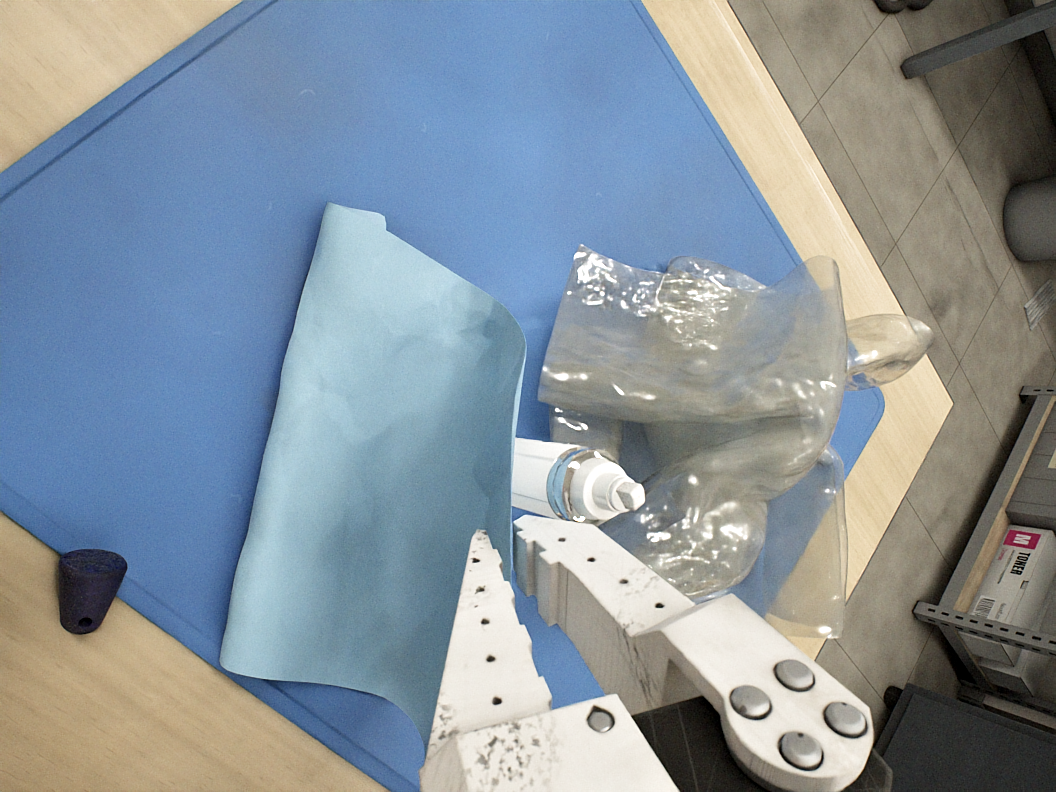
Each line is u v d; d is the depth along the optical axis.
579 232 0.301
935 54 1.813
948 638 1.935
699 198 0.336
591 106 0.304
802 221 0.377
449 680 0.125
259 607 0.221
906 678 1.945
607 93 0.308
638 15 0.316
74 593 0.197
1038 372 2.317
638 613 0.139
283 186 0.239
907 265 1.921
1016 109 2.233
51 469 0.206
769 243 0.361
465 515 0.236
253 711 0.237
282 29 0.238
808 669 0.113
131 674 0.218
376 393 0.244
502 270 0.282
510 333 0.230
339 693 0.250
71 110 0.209
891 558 1.898
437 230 0.268
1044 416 2.136
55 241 0.206
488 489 0.219
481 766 0.103
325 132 0.246
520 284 0.287
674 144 0.328
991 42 1.707
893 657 1.911
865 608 1.842
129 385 0.216
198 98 0.225
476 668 0.128
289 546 0.225
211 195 0.227
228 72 0.229
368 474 0.247
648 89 0.320
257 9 0.234
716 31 0.344
